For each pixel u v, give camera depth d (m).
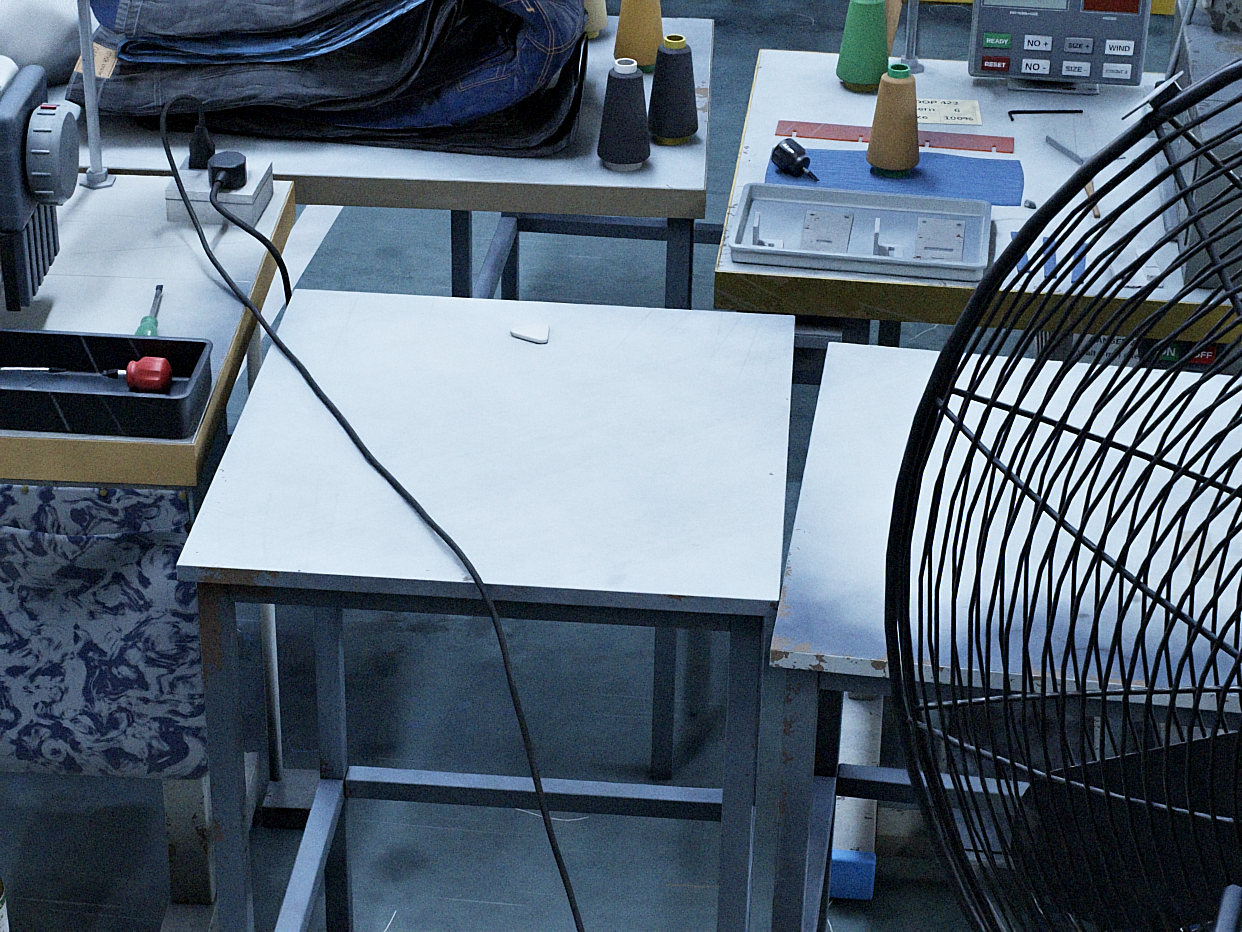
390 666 3.359
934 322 2.589
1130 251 2.640
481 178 2.797
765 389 2.402
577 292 4.293
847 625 2.069
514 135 2.876
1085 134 2.906
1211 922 1.553
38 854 3.018
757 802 3.128
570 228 4.089
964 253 2.626
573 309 2.535
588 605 2.115
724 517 2.207
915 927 2.937
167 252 2.603
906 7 5.470
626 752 3.209
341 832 2.822
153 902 2.949
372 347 2.459
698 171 2.824
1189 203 1.297
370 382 2.400
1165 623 1.497
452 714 3.271
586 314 2.526
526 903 2.960
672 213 2.799
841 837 2.968
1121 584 1.494
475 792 2.784
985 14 2.973
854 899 2.977
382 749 3.205
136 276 2.555
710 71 3.076
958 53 5.249
